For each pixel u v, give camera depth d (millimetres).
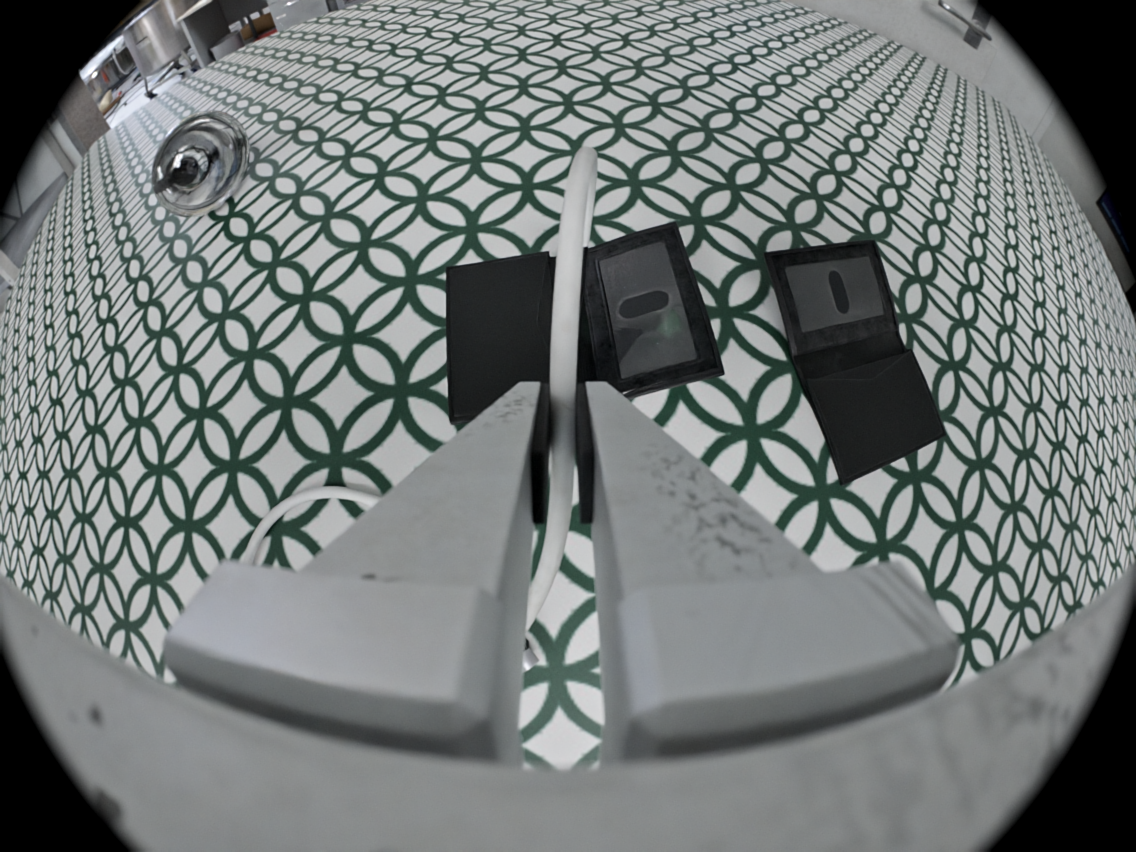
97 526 178
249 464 191
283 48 350
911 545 175
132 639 159
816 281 201
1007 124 355
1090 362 211
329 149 261
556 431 91
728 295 215
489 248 225
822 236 230
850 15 454
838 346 204
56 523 177
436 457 59
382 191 242
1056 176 329
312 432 195
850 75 313
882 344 206
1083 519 169
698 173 244
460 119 264
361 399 200
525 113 264
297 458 191
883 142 271
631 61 291
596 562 64
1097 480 177
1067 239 267
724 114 267
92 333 223
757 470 188
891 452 186
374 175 248
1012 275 233
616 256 210
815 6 466
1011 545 170
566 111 264
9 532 170
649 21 324
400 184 243
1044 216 273
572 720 158
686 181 241
